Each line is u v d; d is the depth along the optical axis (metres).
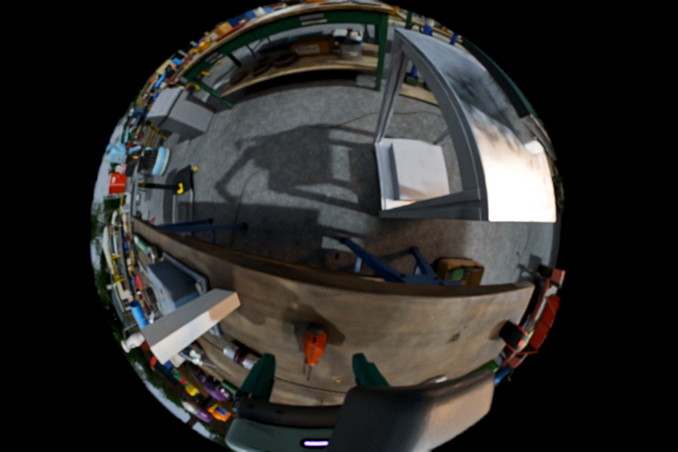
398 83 0.261
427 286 0.170
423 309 0.141
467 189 0.137
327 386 0.178
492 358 0.119
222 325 0.194
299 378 0.184
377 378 0.082
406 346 0.149
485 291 0.134
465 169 0.131
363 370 0.097
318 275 0.185
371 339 0.154
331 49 0.526
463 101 0.083
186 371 0.298
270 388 0.080
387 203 0.747
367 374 0.090
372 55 0.522
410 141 0.692
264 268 0.179
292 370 0.182
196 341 0.238
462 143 0.120
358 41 0.386
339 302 0.154
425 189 0.615
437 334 0.141
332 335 0.161
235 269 0.171
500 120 0.069
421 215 0.298
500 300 0.118
